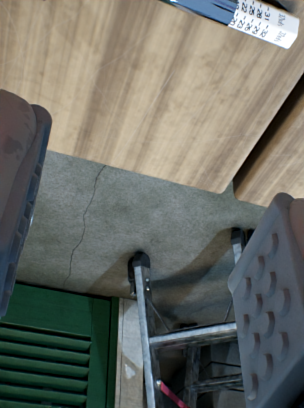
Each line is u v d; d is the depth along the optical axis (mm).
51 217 1828
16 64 162
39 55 159
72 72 164
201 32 152
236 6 135
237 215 1805
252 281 76
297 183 204
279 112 185
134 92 170
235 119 179
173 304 2335
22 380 2011
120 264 2071
